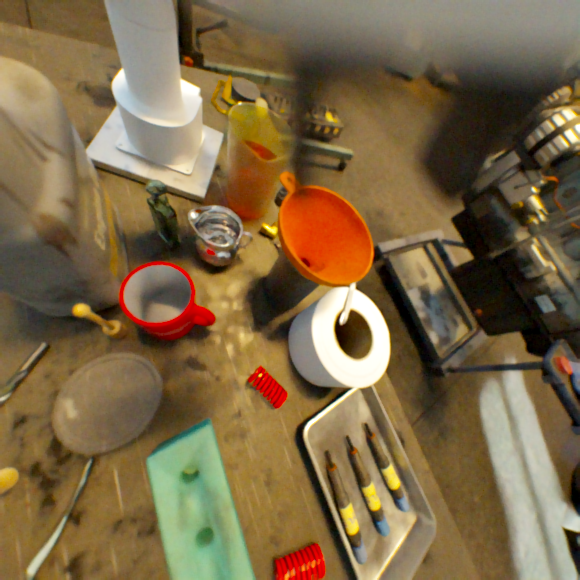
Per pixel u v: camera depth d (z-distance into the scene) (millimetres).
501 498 1538
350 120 2616
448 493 1382
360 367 312
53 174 170
